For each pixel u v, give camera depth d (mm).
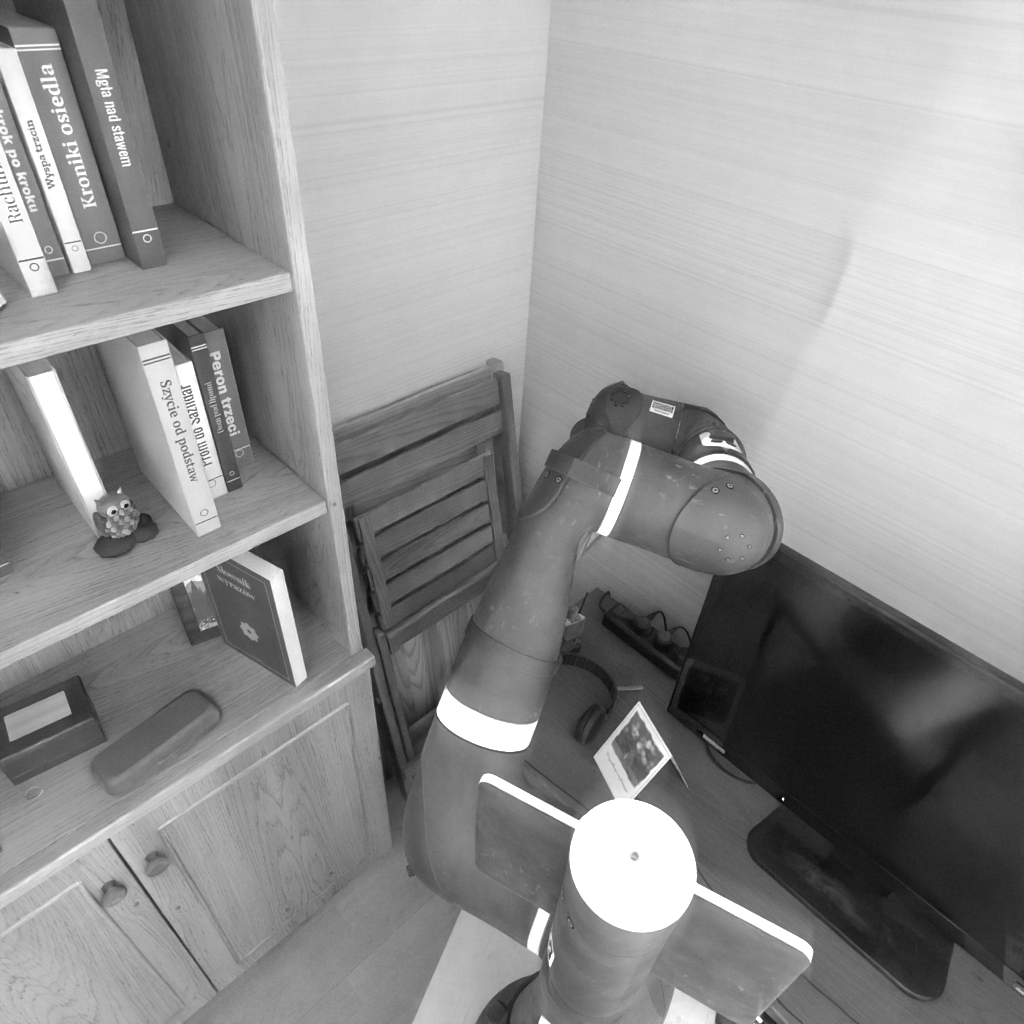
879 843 978
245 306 806
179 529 822
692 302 1107
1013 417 848
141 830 914
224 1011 1326
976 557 951
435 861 687
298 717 1031
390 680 1393
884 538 1039
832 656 899
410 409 1264
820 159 883
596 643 1401
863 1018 934
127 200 632
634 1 971
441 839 685
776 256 977
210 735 959
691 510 662
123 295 626
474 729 691
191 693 961
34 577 752
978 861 868
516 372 1462
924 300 864
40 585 744
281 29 824
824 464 1059
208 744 948
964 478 919
